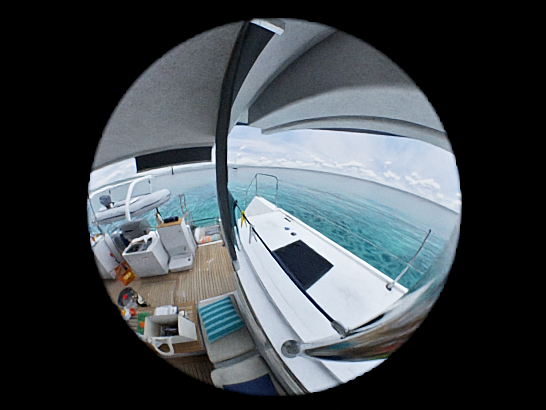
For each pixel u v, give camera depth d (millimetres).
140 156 706
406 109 55
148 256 966
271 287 659
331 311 456
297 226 1494
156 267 1075
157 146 751
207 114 462
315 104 187
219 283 1394
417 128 79
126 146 360
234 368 236
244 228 1374
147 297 663
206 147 1238
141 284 773
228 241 233
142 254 892
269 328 417
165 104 225
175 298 906
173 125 457
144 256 918
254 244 1100
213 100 336
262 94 320
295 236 1269
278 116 323
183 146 1006
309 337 326
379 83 52
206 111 424
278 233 1317
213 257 1896
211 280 1410
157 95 147
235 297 945
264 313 511
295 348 195
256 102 376
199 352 328
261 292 662
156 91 126
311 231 1342
